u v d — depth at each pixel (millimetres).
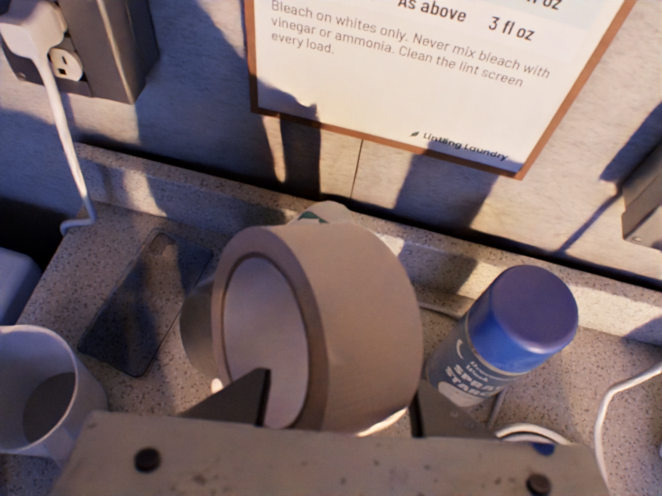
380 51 326
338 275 158
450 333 409
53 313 487
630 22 279
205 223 539
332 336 147
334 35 324
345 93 365
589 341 530
